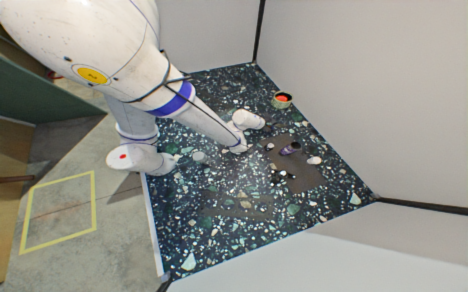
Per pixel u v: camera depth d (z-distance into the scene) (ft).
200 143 2.860
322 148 2.840
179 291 1.644
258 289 1.328
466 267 0.975
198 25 2.855
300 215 2.262
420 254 1.177
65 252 3.737
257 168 2.625
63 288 3.410
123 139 1.897
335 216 2.261
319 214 2.272
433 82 1.301
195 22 2.789
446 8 1.083
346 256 1.399
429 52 1.247
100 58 0.438
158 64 0.583
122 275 3.534
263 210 2.290
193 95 0.820
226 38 3.283
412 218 1.664
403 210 1.881
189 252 2.019
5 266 3.561
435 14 1.137
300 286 1.224
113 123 5.726
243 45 3.587
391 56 1.479
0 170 4.240
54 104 4.865
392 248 1.324
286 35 2.642
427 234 1.362
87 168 4.825
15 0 0.331
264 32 3.186
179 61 3.488
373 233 1.612
